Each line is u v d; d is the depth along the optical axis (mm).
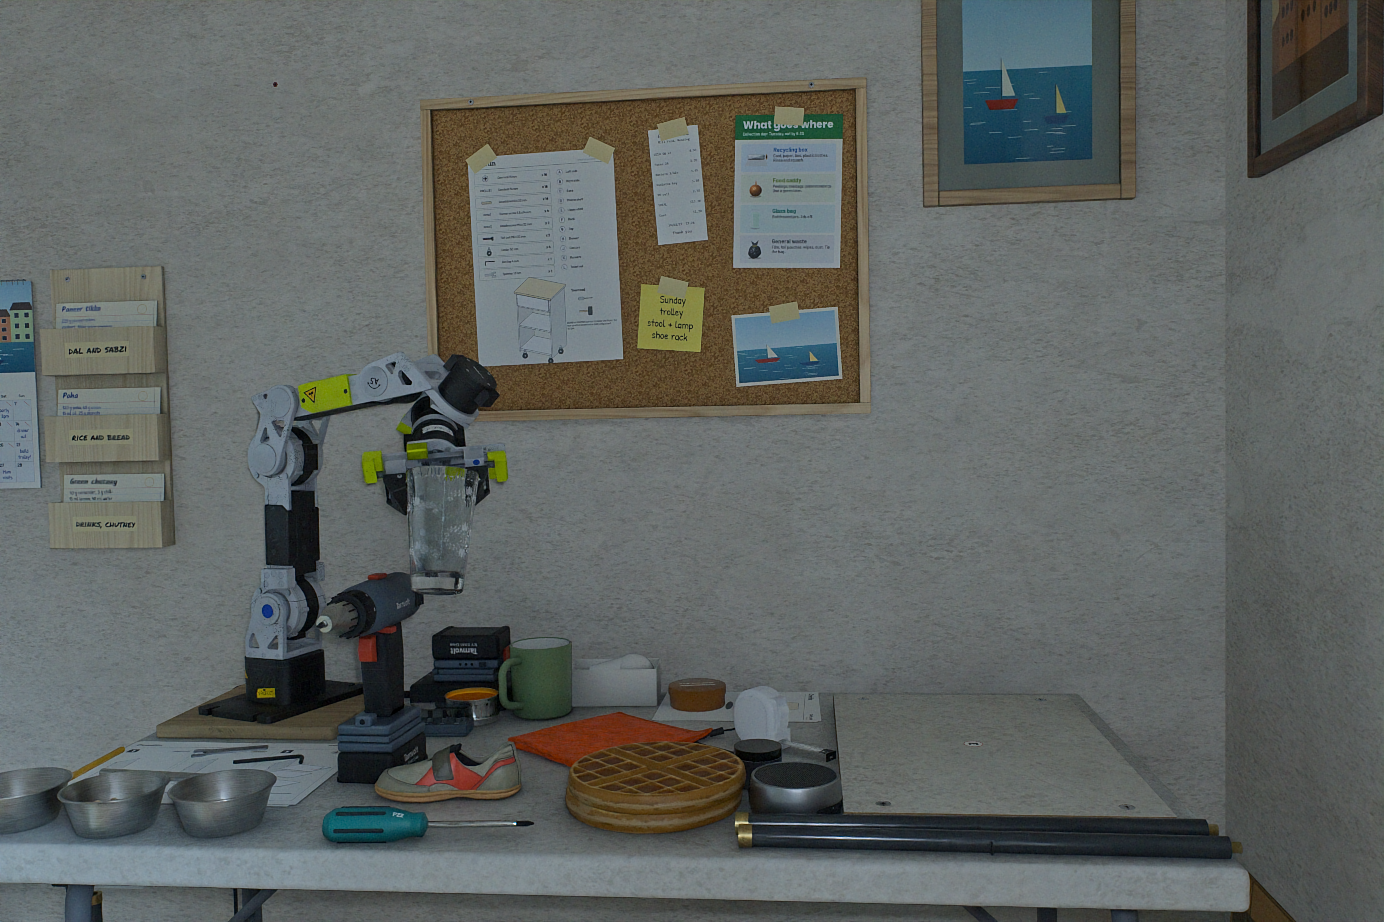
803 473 1590
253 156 1651
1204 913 1561
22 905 1745
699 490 1606
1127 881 950
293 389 1439
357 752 1214
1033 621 1567
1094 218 1533
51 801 1103
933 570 1578
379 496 1655
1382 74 1096
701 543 1609
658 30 1582
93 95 1672
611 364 1603
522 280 1609
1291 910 1342
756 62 1570
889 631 1588
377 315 1643
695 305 1585
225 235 1661
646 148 1583
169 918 1721
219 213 1660
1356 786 1176
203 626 1693
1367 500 1143
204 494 1683
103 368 1651
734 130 1570
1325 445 1234
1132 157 1508
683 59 1580
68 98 1676
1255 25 1369
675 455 1607
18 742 1733
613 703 1512
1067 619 1562
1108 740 1312
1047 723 1331
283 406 1433
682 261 1586
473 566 1646
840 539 1589
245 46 1644
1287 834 1349
